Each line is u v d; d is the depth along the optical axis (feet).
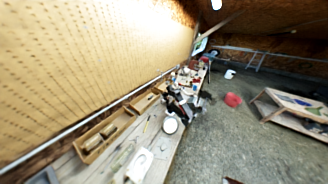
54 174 1.179
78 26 1.012
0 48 0.688
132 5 1.466
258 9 3.884
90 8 1.043
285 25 6.005
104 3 1.139
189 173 2.461
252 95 6.663
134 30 1.675
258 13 4.356
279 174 2.636
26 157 1.035
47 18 0.819
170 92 2.039
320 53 10.398
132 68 1.995
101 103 1.651
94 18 1.108
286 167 2.810
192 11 4.042
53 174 1.178
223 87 7.373
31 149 1.097
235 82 8.580
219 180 2.396
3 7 0.645
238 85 8.025
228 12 4.687
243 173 2.575
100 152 1.454
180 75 4.886
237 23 6.966
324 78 11.044
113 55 1.498
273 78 10.891
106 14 1.201
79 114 1.373
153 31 2.149
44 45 0.859
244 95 6.546
